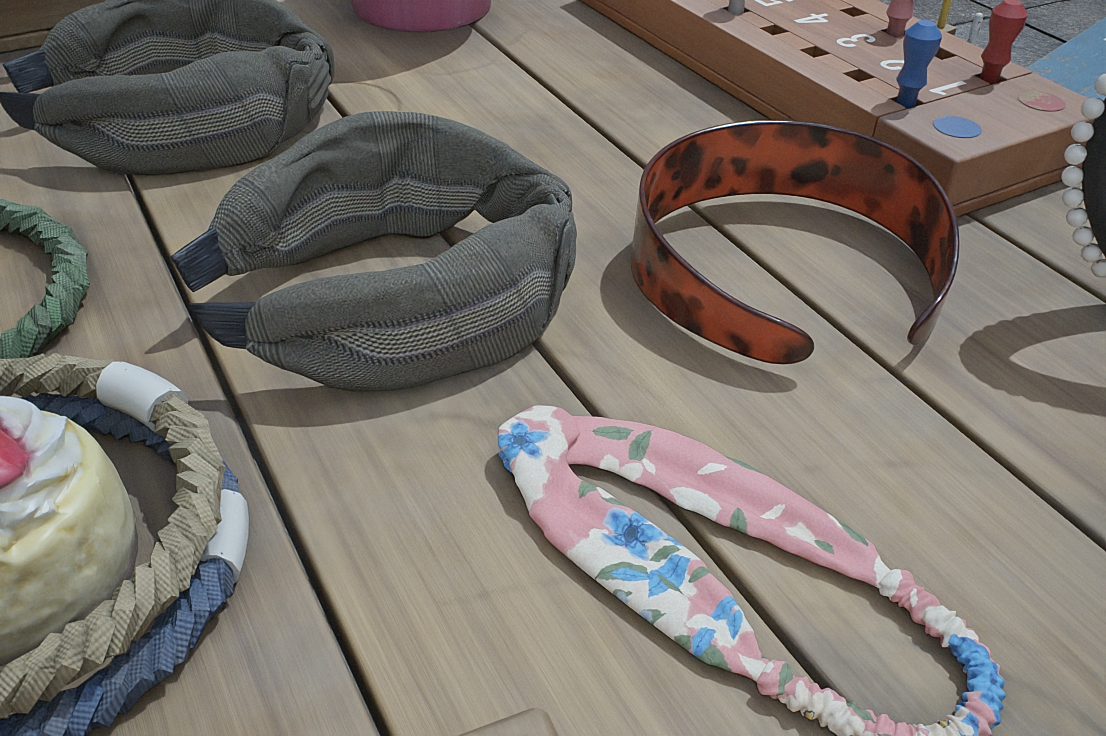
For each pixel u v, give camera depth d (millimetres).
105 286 435
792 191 498
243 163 518
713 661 295
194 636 295
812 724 286
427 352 376
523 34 654
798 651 307
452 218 466
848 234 481
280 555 327
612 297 438
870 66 546
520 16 677
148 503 342
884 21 596
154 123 488
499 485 353
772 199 504
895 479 360
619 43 647
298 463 358
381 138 438
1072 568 331
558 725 284
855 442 374
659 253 413
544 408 364
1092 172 400
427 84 594
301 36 548
